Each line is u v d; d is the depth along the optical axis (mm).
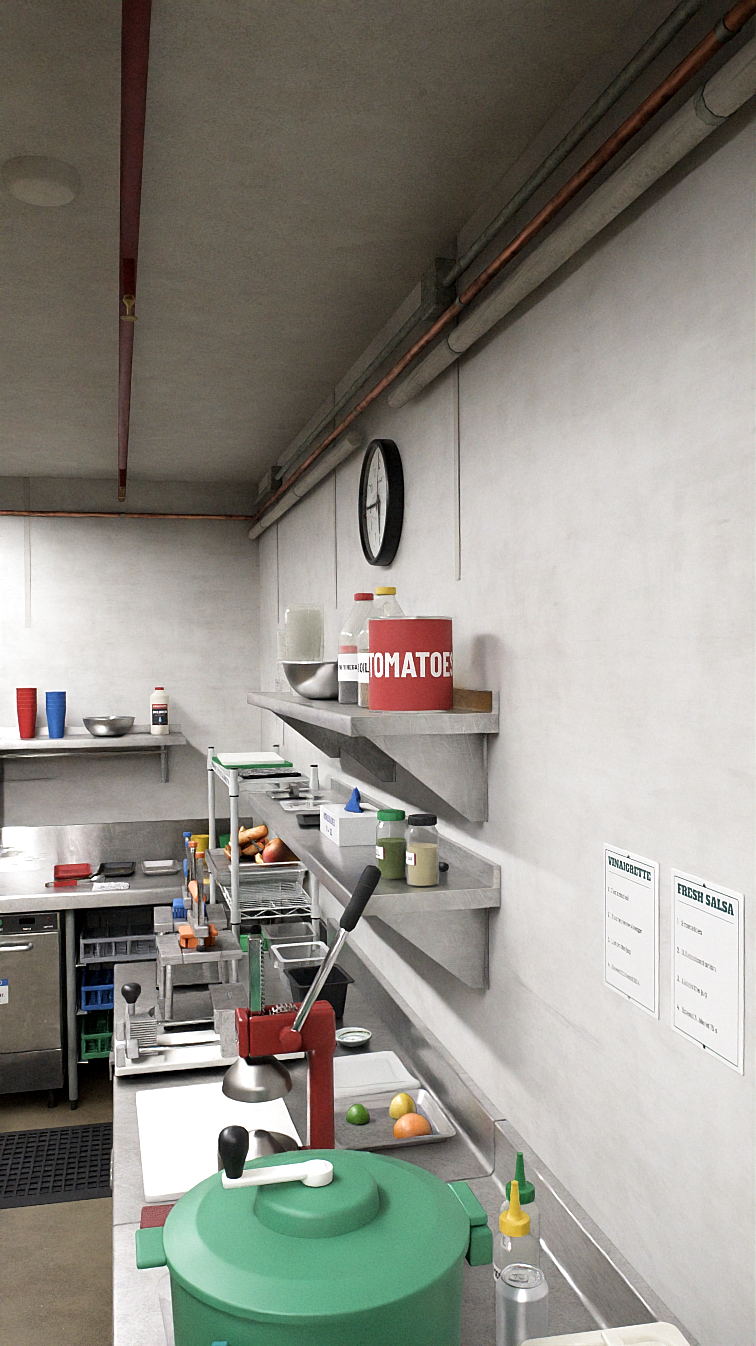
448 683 1926
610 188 1333
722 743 1200
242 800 5063
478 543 2002
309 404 3497
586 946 1558
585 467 1542
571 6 1356
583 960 1569
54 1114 4203
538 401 1709
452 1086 2113
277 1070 1563
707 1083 1237
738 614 1166
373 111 1620
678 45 1267
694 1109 1266
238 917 3404
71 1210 3458
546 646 1691
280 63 1485
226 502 5025
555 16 1378
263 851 3845
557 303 1630
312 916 3466
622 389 1425
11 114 1613
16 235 2078
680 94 1265
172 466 4587
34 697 4666
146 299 2461
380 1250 1071
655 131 1326
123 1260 1616
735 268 1160
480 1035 2025
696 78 1229
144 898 4251
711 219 1205
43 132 1671
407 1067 2386
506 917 1881
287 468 4065
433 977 2326
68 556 4852
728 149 1168
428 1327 1047
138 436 3966
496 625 1913
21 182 1766
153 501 4942
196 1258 1070
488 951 1969
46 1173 3706
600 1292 1460
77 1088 4248
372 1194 1135
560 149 1532
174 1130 2042
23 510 4801
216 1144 1982
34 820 4831
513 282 1664
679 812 1295
